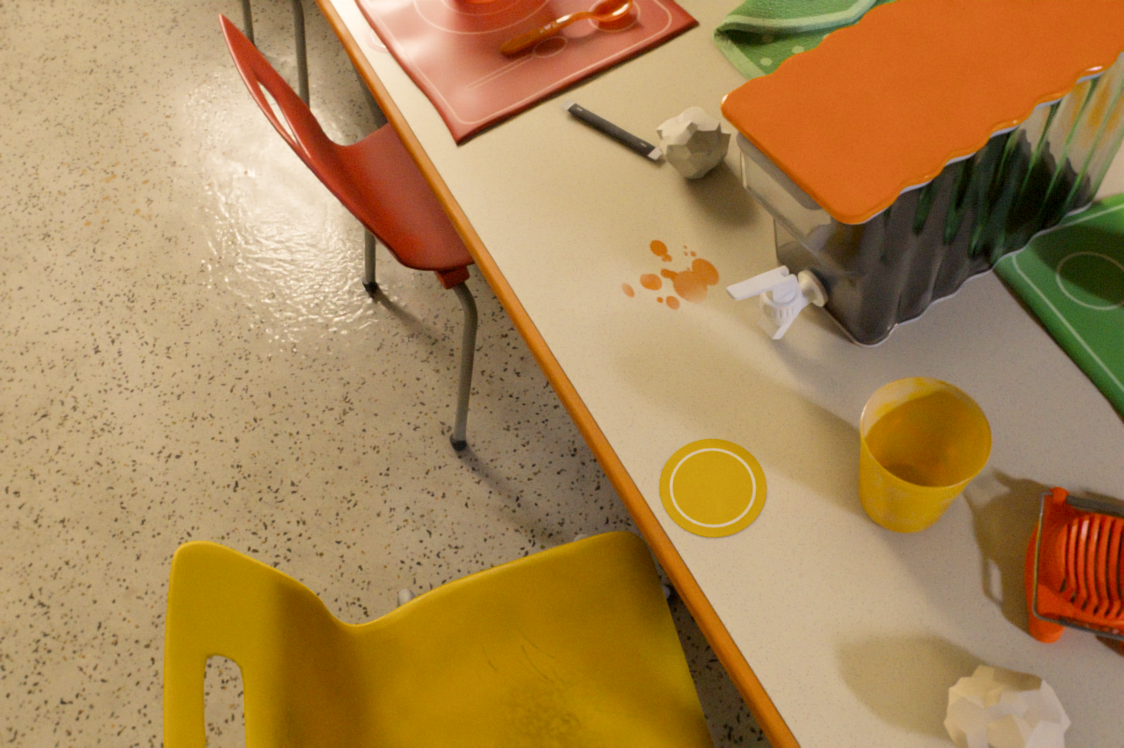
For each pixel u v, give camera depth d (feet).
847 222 1.710
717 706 3.427
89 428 4.463
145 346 4.681
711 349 2.293
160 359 4.625
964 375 2.164
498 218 2.609
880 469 1.759
